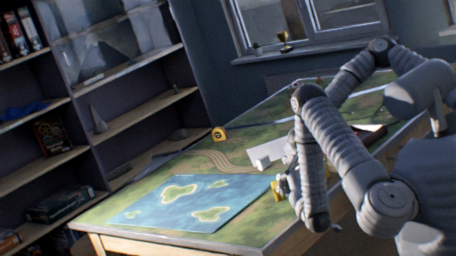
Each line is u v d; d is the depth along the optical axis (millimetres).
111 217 2945
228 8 5559
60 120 4539
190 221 2605
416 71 1844
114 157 5119
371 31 4698
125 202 3074
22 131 4602
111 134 4694
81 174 4817
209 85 5859
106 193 4646
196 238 2442
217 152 3341
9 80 4551
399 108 1825
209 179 2993
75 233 4470
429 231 1756
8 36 4258
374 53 2246
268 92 5493
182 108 5524
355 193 1759
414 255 1815
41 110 4327
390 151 2811
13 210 4533
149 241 2757
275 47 5389
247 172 2928
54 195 4668
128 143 5215
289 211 2403
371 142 2757
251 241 2273
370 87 3553
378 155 2669
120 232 2760
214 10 5599
